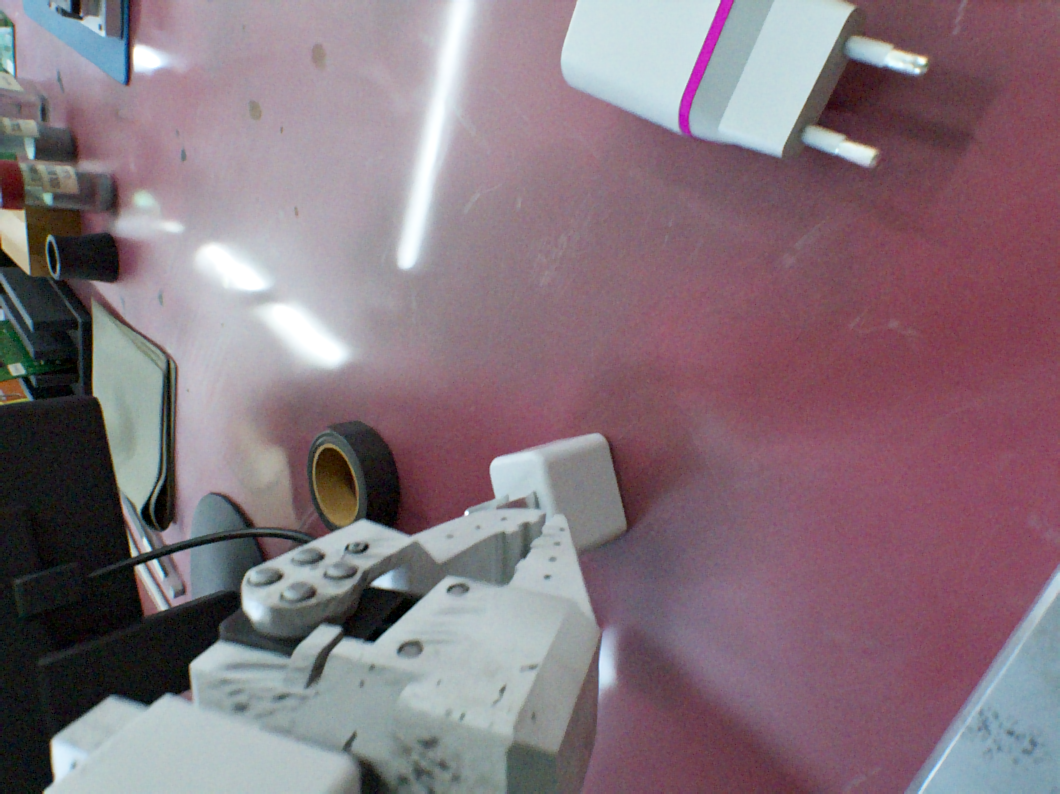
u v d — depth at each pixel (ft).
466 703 0.334
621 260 0.717
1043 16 0.459
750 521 0.658
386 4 0.917
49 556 1.289
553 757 0.327
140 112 1.558
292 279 1.197
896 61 0.470
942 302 0.522
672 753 0.765
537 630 0.394
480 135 0.832
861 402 0.572
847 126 0.549
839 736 0.628
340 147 1.039
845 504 0.593
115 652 1.288
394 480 1.051
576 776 0.386
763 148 0.528
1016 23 0.469
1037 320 0.484
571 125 0.736
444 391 0.951
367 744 0.342
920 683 0.573
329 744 0.342
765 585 0.657
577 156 0.736
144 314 1.736
